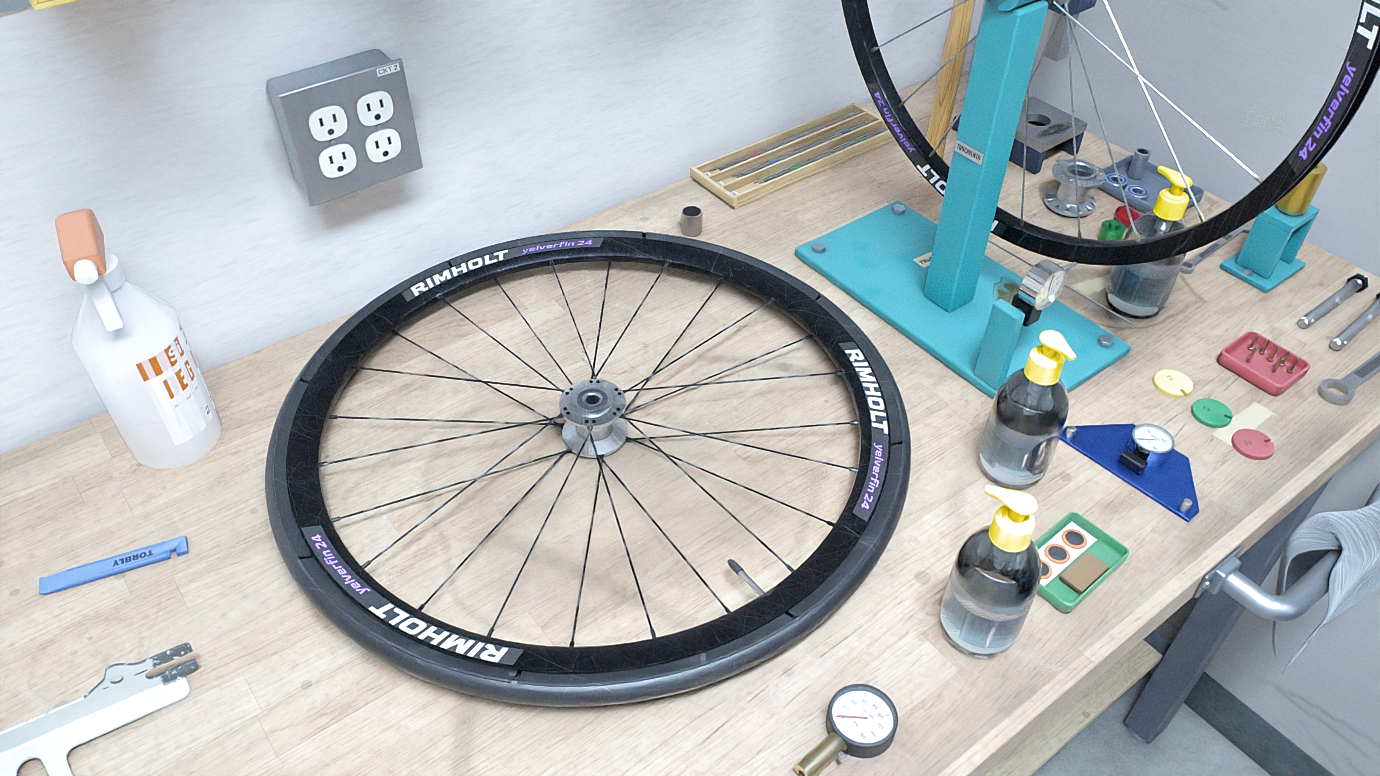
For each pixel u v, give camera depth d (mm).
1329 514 936
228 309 1046
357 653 823
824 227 1250
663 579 877
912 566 889
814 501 940
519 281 1168
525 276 1175
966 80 1522
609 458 976
